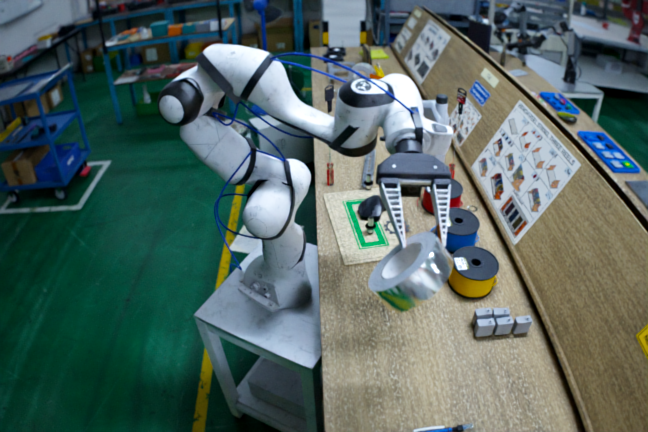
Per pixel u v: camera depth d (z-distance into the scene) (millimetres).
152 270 2275
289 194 1031
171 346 1872
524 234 1125
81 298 2089
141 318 2000
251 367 1794
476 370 869
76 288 2147
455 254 1070
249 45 5451
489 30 2556
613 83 4236
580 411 721
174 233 2530
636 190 1387
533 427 738
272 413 1462
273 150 2929
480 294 1032
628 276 755
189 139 1001
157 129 3704
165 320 1996
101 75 5277
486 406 794
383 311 1020
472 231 1140
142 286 2176
